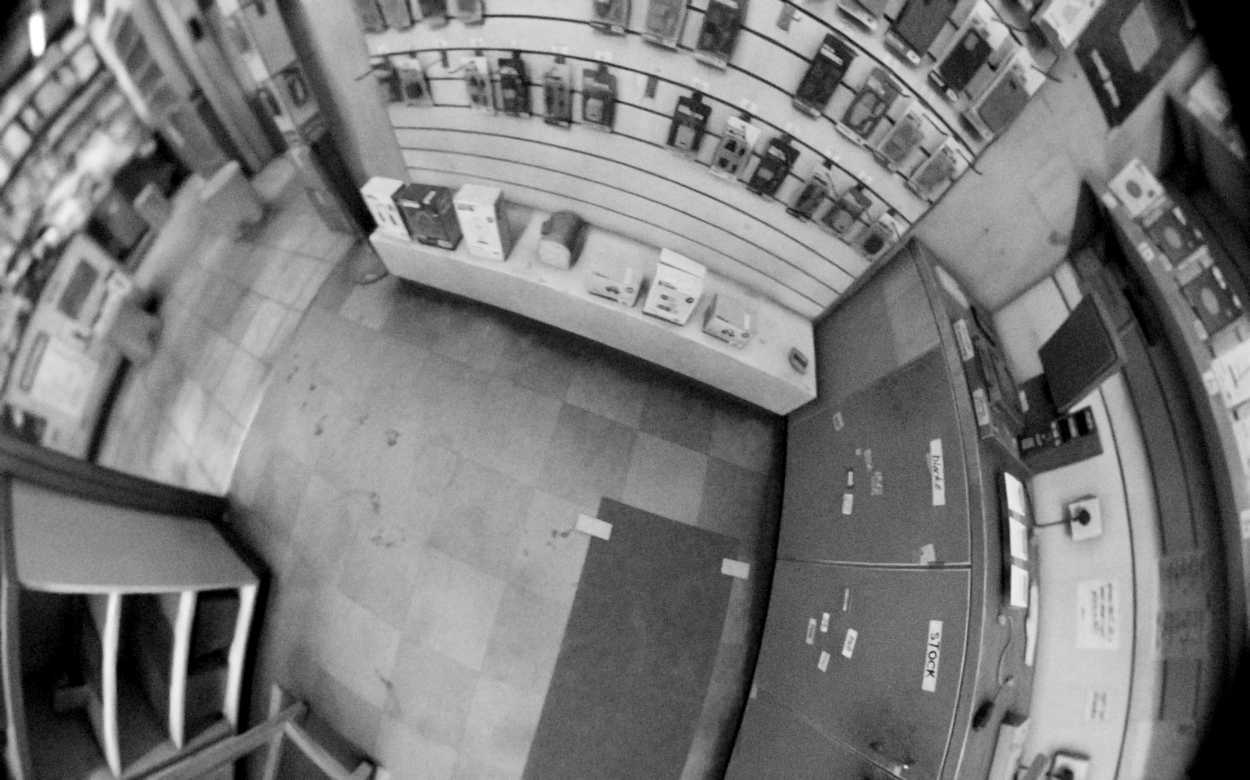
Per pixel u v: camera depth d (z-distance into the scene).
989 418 0.330
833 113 0.447
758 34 0.390
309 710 0.572
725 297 0.845
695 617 0.894
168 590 0.284
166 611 0.304
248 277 1.101
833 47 0.324
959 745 0.159
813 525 0.787
